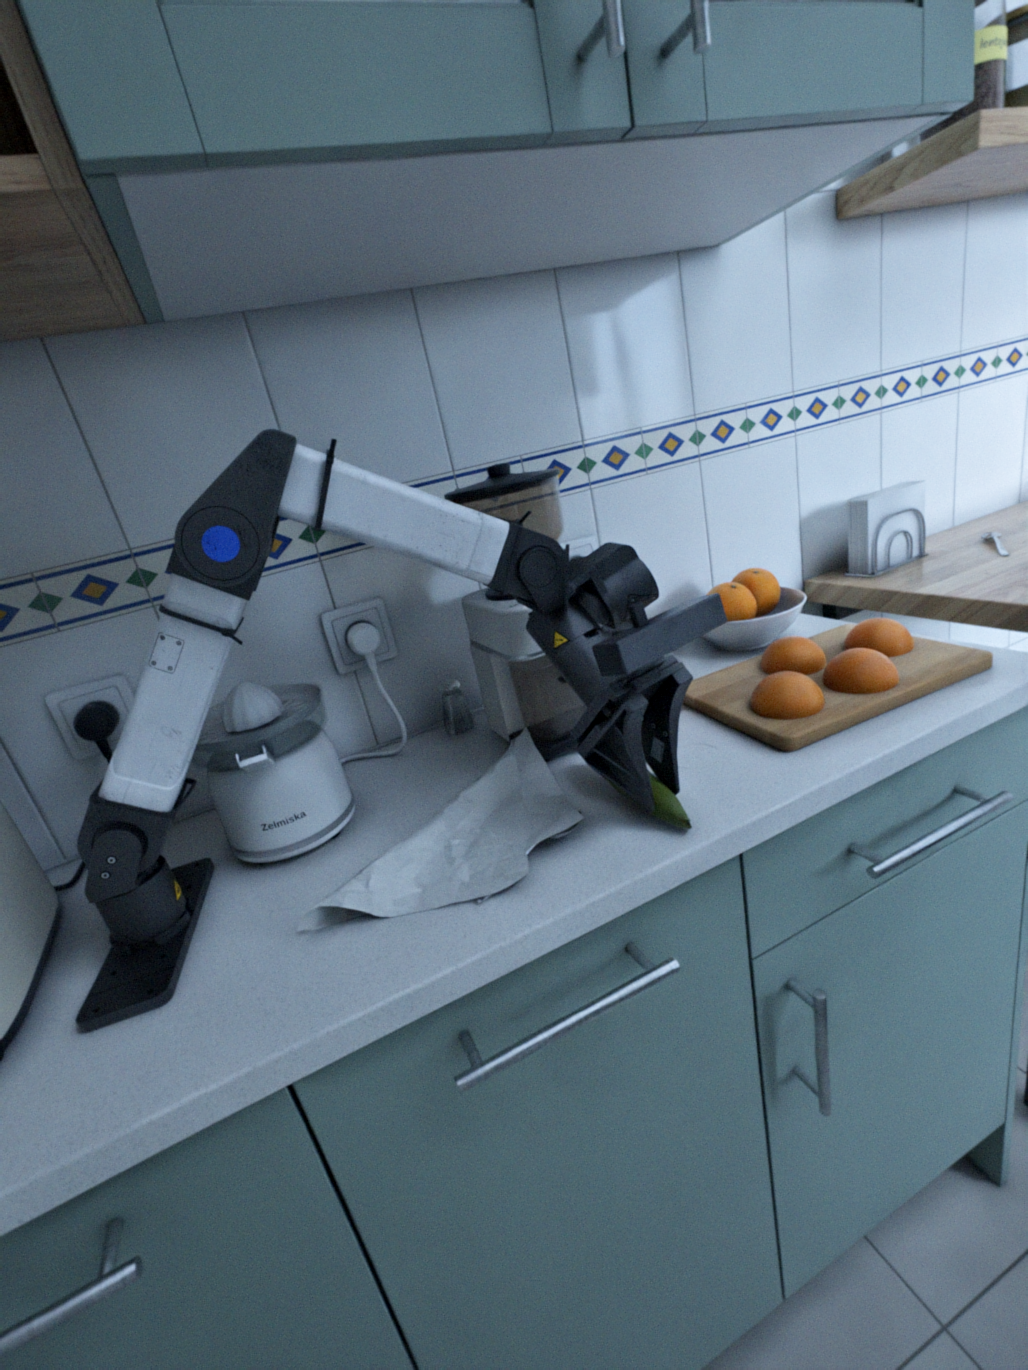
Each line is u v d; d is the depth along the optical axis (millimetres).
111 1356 448
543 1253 603
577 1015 486
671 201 655
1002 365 1161
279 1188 468
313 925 534
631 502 933
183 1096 407
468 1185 542
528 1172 567
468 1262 566
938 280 1055
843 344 1012
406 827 659
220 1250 461
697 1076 628
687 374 917
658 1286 691
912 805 656
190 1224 446
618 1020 564
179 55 368
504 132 443
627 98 469
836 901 646
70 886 693
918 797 657
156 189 408
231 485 449
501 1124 540
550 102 449
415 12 407
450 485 824
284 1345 507
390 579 825
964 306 1091
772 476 1022
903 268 1021
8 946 514
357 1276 519
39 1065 461
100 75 358
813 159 634
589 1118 581
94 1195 414
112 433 673
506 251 692
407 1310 551
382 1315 540
